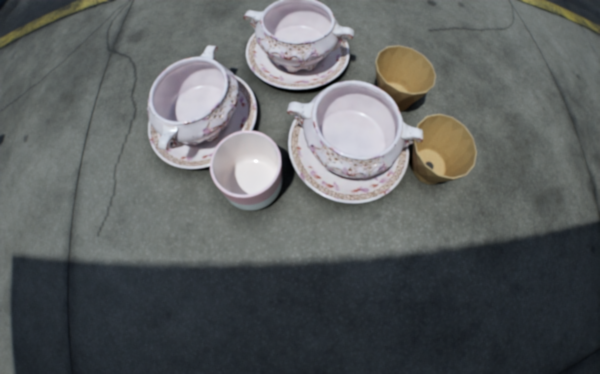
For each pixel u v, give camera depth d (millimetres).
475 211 707
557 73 874
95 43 921
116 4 994
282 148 763
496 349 593
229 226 704
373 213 710
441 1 964
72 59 904
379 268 670
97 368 587
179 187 735
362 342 619
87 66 884
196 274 670
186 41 891
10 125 825
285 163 751
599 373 514
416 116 791
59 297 641
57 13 1027
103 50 904
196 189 733
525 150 761
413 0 957
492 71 854
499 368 575
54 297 640
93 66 881
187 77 745
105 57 891
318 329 631
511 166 745
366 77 831
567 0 1104
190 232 700
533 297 627
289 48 703
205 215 713
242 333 629
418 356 602
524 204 709
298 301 651
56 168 760
